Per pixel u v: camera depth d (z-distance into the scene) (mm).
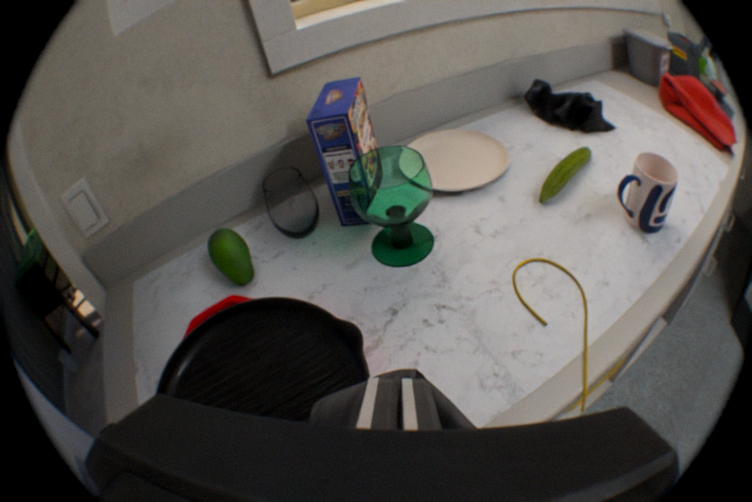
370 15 599
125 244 624
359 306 507
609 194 562
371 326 481
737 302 1053
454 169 670
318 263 580
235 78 580
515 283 477
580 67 897
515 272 490
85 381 1516
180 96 549
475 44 745
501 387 385
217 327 503
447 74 765
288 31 557
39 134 406
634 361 1143
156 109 538
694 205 494
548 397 362
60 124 434
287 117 671
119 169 558
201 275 612
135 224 615
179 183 639
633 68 882
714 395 816
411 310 487
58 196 502
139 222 617
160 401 55
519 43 789
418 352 441
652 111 742
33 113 367
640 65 843
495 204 598
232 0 490
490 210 591
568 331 413
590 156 613
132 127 531
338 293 530
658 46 719
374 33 625
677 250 444
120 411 426
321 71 646
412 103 749
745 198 1167
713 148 597
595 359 377
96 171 532
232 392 434
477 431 54
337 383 423
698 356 1015
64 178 494
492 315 456
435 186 643
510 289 477
